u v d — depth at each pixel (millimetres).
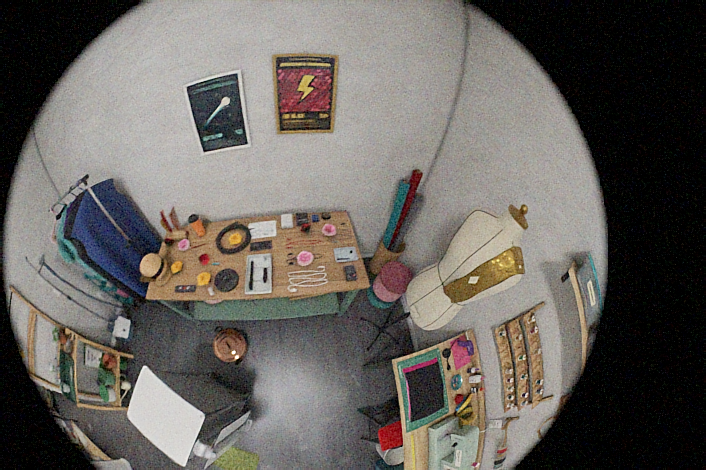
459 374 693
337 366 1421
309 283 1068
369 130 902
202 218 1338
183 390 688
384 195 1340
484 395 516
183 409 529
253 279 1074
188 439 430
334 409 1188
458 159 824
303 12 306
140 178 906
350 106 779
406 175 1180
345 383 1327
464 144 730
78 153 478
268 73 597
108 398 640
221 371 1356
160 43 252
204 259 1123
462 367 714
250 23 333
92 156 581
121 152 692
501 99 306
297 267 1129
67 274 759
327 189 1263
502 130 413
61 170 444
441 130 845
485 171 639
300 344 1542
